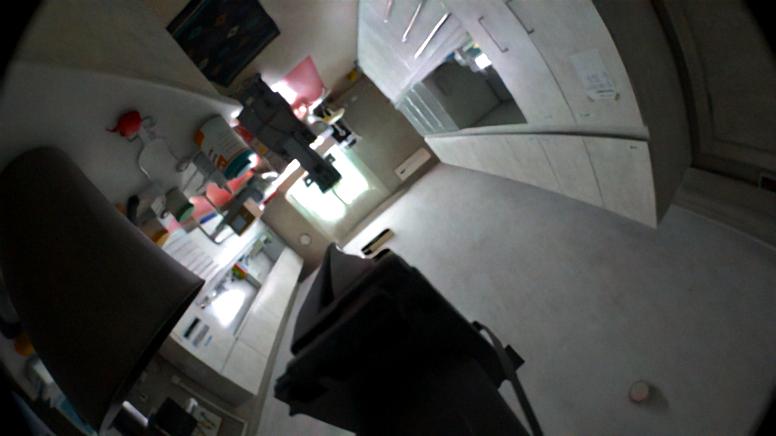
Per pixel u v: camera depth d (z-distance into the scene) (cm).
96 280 10.7
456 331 7.5
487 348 8.3
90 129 13.8
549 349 105.5
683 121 55.4
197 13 59.6
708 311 42.7
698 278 55.2
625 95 52.1
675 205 85.8
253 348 259.4
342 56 265.6
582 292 113.7
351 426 8.0
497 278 175.6
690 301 54.3
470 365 7.3
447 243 263.1
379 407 6.0
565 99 82.8
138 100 19.9
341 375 7.3
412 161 496.7
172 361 179.3
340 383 7.1
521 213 208.9
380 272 8.2
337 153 479.3
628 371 63.4
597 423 57.6
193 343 188.7
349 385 7.2
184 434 19.7
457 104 216.5
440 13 101.4
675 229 80.3
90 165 17.1
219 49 96.0
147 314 14.1
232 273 375.3
